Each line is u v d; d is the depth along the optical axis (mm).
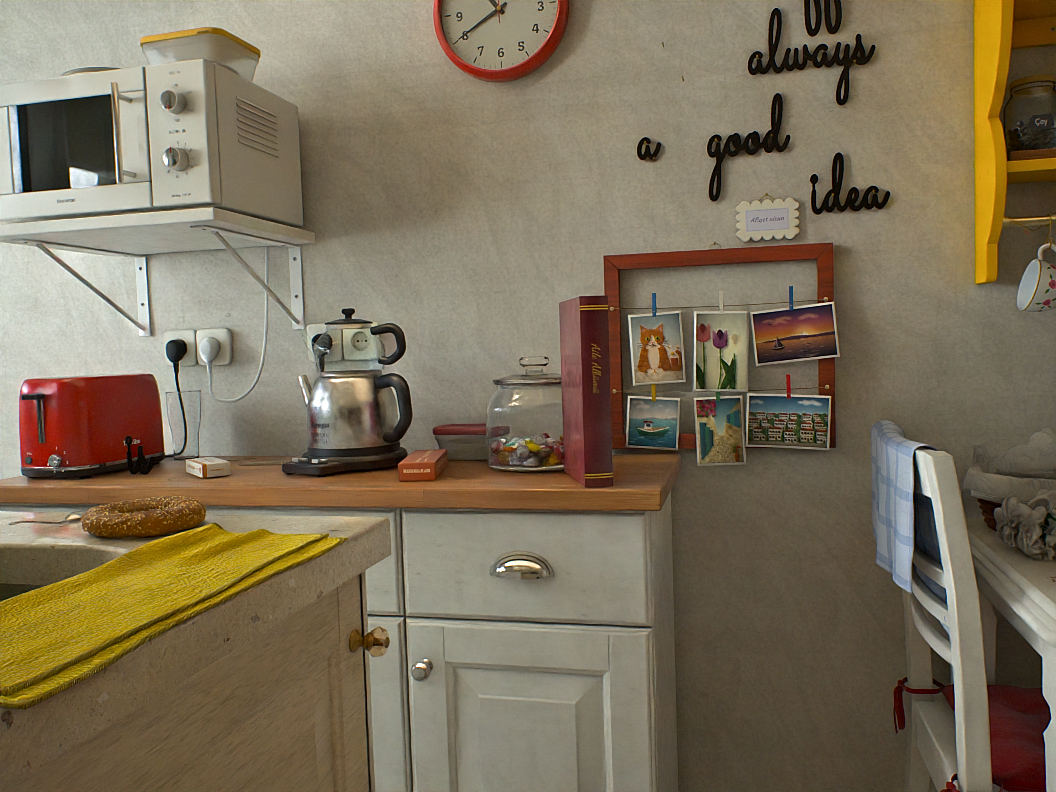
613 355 1695
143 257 1951
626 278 1702
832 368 1600
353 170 1824
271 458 1843
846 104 1588
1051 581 1133
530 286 1749
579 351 1322
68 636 543
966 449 1575
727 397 1647
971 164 1545
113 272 1978
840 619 1645
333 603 855
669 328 1663
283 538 819
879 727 1640
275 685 749
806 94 1603
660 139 1670
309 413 1620
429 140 1781
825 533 1642
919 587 1309
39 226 1563
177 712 620
